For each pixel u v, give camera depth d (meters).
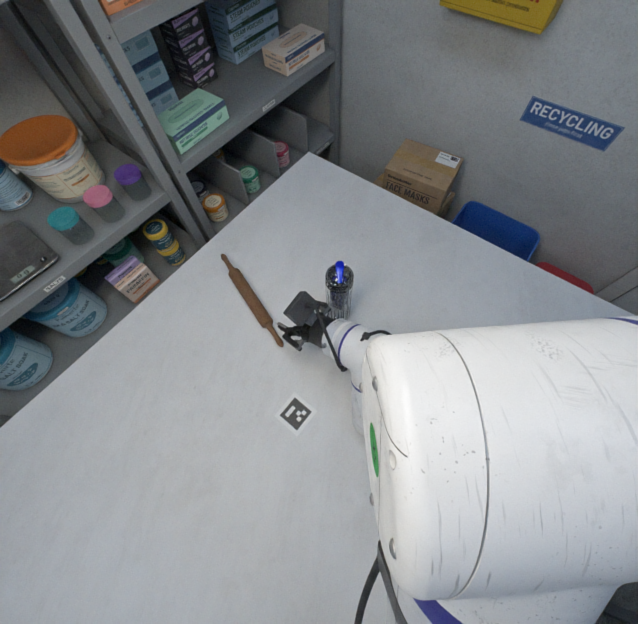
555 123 1.145
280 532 0.725
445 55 1.207
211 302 1.000
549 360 0.154
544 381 0.145
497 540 0.126
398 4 1.184
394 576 0.154
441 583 0.132
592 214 1.289
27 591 0.687
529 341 0.167
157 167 1.007
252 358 0.915
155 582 0.690
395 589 0.237
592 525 0.126
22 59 0.988
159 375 0.897
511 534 0.126
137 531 0.732
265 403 0.857
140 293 1.283
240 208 1.488
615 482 0.127
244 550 0.711
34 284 0.922
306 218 1.147
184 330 0.959
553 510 0.126
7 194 1.009
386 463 0.152
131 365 0.912
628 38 0.900
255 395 0.867
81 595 0.683
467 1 0.967
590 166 1.175
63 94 1.064
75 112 1.114
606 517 0.126
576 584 0.137
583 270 1.489
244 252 1.085
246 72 1.311
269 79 1.285
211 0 1.214
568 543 0.127
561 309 0.964
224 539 0.721
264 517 0.739
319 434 0.819
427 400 0.142
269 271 1.048
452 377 0.149
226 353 0.923
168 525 0.736
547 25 0.931
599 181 1.192
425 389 0.146
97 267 1.377
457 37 1.144
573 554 0.128
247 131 1.438
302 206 1.173
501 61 1.115
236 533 0.726
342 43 1.422
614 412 0.136
